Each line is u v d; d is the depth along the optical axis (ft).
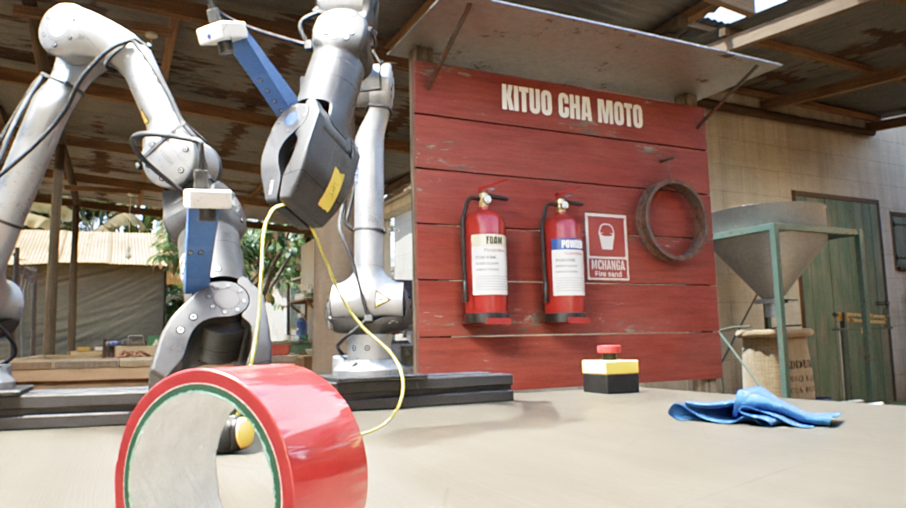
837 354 20.343
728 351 17.529
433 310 7.834
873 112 21.827
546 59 8.741
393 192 23.433
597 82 9.576
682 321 9.413
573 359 8.574
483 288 7.561
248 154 21.159
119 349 13.125
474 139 8.343
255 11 12.447
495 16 7.544
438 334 7.825
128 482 0.868
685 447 1.965
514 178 8.524
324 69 2.629
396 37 12.906
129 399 2.791
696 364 9.428
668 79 9.525
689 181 9.784
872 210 21.916
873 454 1.735
